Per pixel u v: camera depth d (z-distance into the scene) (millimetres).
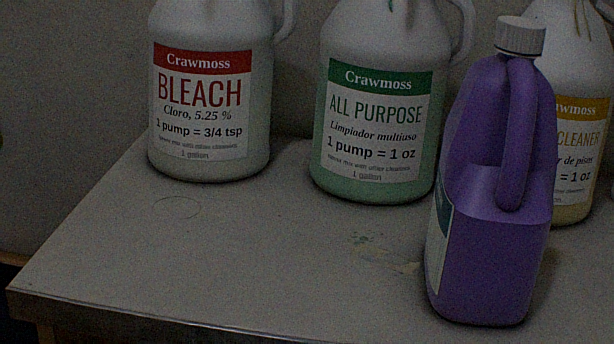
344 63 742
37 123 1014
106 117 993
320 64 786
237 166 815
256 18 761
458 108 601
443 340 583
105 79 969
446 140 615
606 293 657
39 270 631
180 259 669
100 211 739
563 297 649
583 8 703
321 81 784
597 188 880
